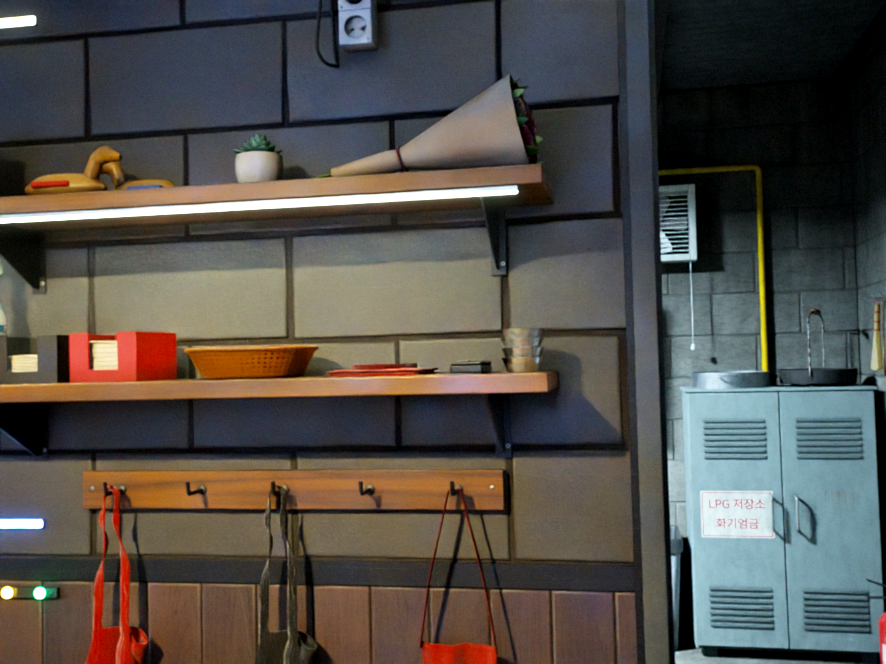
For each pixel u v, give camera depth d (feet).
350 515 5.765
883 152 13.239
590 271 5.523
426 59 5.746
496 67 5.669
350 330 5.791
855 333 14.959
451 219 5.690
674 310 15.491
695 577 13.883
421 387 4.956
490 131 4.990
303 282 5.856
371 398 5.761
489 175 4.915
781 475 15.075
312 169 5.866
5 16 6.292
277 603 5.838
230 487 5.847
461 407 5.652
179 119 6.042
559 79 5.586
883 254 13.378
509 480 5.599
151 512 6.016
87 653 6.068
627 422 5.477
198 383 5.194
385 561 5.718
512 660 5.554
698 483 13.906
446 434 5.665
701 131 15.485
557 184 5.576
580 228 5.541
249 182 5.169
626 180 5.493
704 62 14.250
